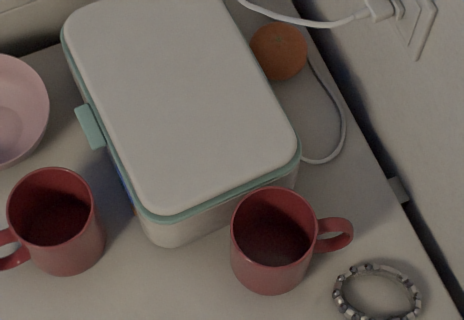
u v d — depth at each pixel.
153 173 0.869
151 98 0.899
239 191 0.879
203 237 0.954
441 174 0.888
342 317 0.923
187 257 0.945
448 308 0.928
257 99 0.900
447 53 0.773
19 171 0.980
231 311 0.924
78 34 0.926
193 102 0.898
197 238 0.941
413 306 0.922
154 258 0.945
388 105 0.955
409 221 0.965
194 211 0.871
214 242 0.952
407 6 0.791
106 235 0.949
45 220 0.955
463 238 0.898
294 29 0.996
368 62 0.963
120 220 0.960
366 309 0.926
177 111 0.894
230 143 0.882
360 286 0.936
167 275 0.938
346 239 0.914
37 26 1.034
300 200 0.874
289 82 1.024
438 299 0.931
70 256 0.880
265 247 0.946
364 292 0.933
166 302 0.927
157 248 0.949
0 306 0.924
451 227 0.917
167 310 0.924
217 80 0.908
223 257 0.946
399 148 0.973
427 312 0.926
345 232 0.879
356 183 0.979
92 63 0.913
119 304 0.926
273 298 0.930
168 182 0.866
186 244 0.951
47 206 0.955
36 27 1.035
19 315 0.921
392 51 0.888
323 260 0.946
